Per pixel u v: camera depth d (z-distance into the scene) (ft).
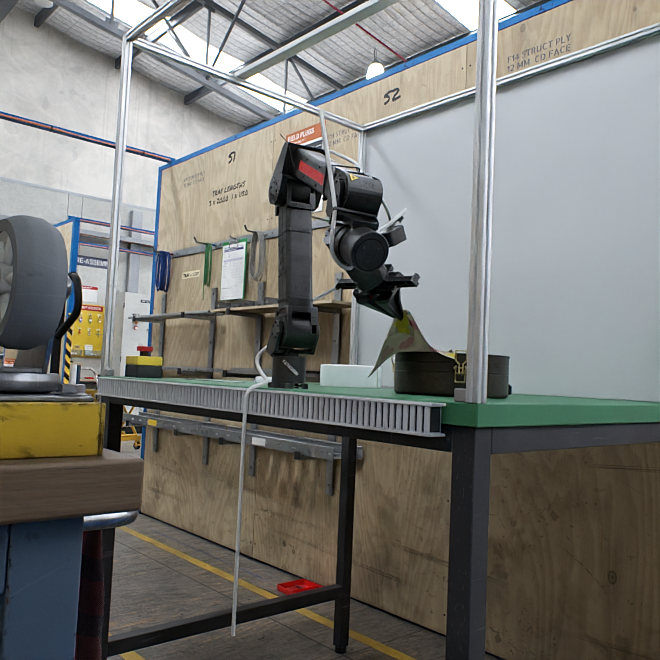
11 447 1.166
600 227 5.623
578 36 7.180
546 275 5.961
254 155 11.646
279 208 4.173
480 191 2.933
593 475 6.685
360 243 3.220
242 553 11.073
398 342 3.890
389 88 9.275
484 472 2.936
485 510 2.936
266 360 10.925
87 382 29.115
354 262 3.243
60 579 1.223
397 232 3.660
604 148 5.650
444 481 8.054
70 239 19.734
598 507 6.622
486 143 2.936
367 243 3.235
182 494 12.579
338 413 3.356
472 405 2.878
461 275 6.655
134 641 5.727
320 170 3.646
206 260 12.003
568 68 5.957
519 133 6.283
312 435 9.927
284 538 10.230
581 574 6.699
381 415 3.146
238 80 6.669
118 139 5.824
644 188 5.374
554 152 5.996
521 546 7.220
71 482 1.174
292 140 10.827
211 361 12.090
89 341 30.101
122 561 10.382
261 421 4.038
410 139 7.307
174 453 12.919
